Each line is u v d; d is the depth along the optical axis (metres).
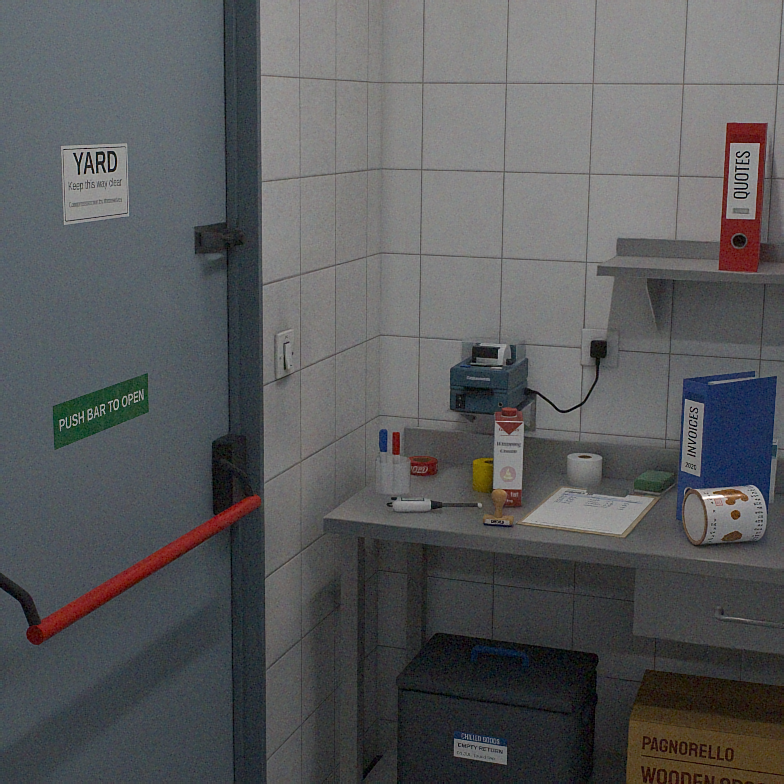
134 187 2.356
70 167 2.166
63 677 2.258
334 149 3.045
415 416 3.428
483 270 3.304
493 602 3.451
